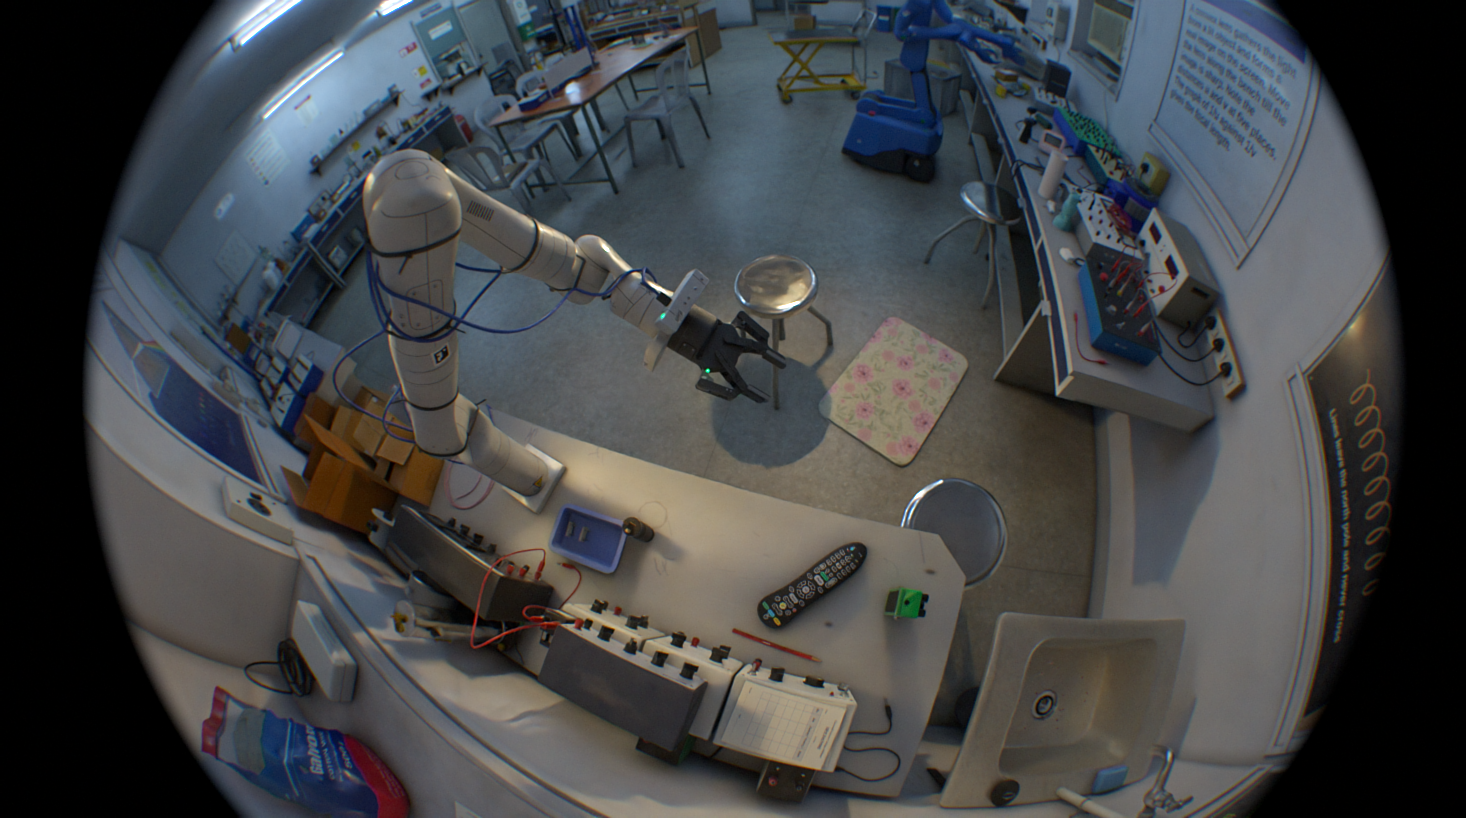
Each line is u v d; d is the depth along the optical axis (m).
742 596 0.676
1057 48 1.506
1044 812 0.303
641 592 0.697
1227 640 0.340
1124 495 1.072
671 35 2.700
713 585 0.691
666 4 3.528
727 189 2.459
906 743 0.499
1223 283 0.609
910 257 1.984
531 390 1.876
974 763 0.440
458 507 0.818
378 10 1.446
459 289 2.416
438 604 0.597
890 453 1.492
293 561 0.390
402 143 3.055
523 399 1.856
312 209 2.491
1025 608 1.133
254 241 1.890
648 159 2.833
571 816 0.246
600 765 0.404
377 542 0.619
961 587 0.624
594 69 2.410
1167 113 0.708
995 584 1.203
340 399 1.377
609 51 2.733
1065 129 1.308
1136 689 0.436
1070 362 0.808
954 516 0.902
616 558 0.702
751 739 0.442
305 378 1.092
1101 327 0.757
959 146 2.534
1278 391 0.376
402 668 0.363
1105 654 0.592
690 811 0.349
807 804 0.425
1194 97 0.508
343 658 0.300
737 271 2.067
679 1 3.190
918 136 2.020
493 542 0.771
